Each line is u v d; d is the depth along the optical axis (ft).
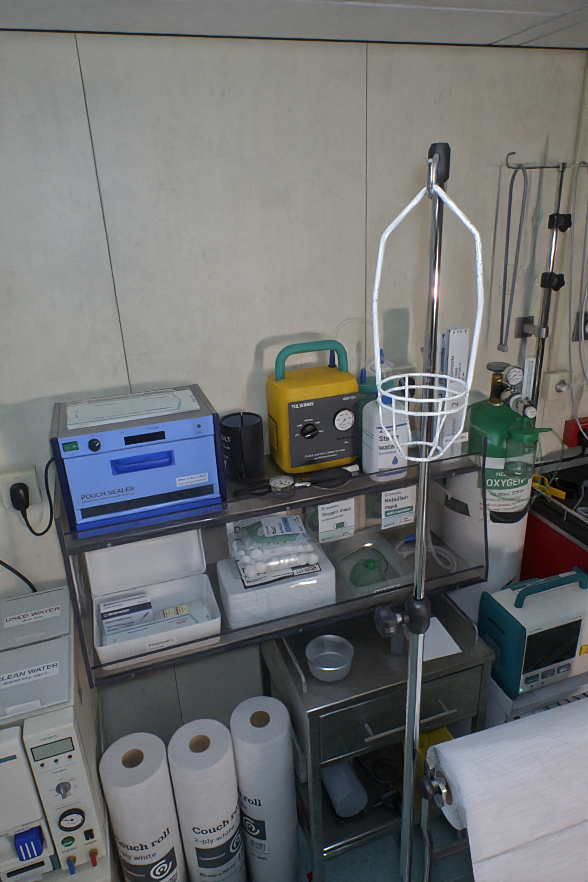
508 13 3.720
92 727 4.425
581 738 2.960
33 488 4.475
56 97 3.766
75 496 3.801
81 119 3.851
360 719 4.375
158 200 4.170
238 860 4.732
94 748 4.327
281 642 4.793
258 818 4.683
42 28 3.573
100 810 4.066
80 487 3.791
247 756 4.436
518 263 5.317
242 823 4.853
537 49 4.680
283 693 4.929
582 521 5.251
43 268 4.084
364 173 4.578
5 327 4.137
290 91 4.201
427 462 2.333
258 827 4.719
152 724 5.806
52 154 3.867
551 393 5.819
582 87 4.919
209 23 3.632
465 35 4.204
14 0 3.074
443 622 4.931
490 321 5.437
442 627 4.872
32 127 3.780
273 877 4.958
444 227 4.957
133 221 4.165
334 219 4.628
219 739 4.429
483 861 2.778
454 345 4.400
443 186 1.951
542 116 4.894
